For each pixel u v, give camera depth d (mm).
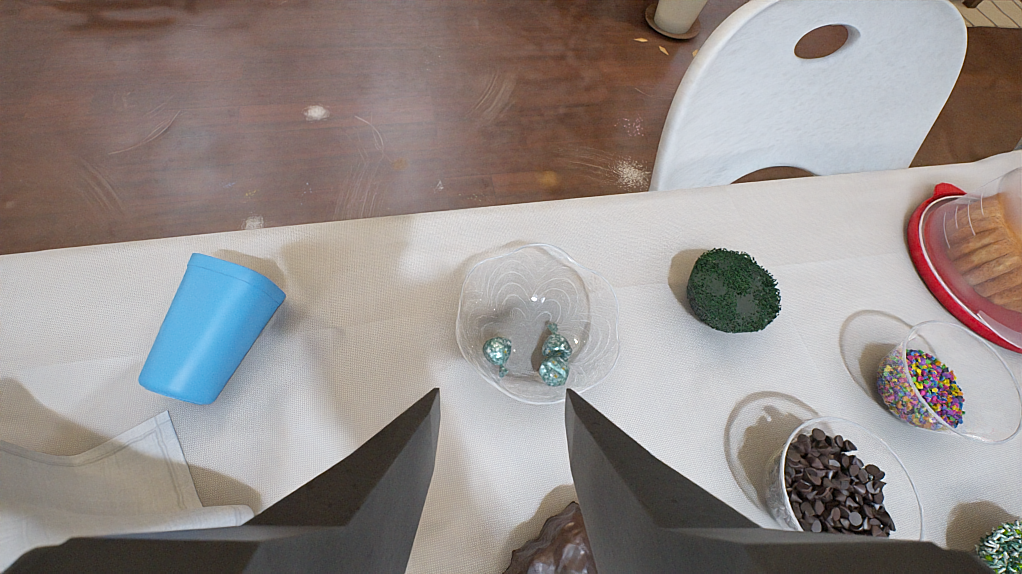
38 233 1156
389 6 1734
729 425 366
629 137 1545
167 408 327
